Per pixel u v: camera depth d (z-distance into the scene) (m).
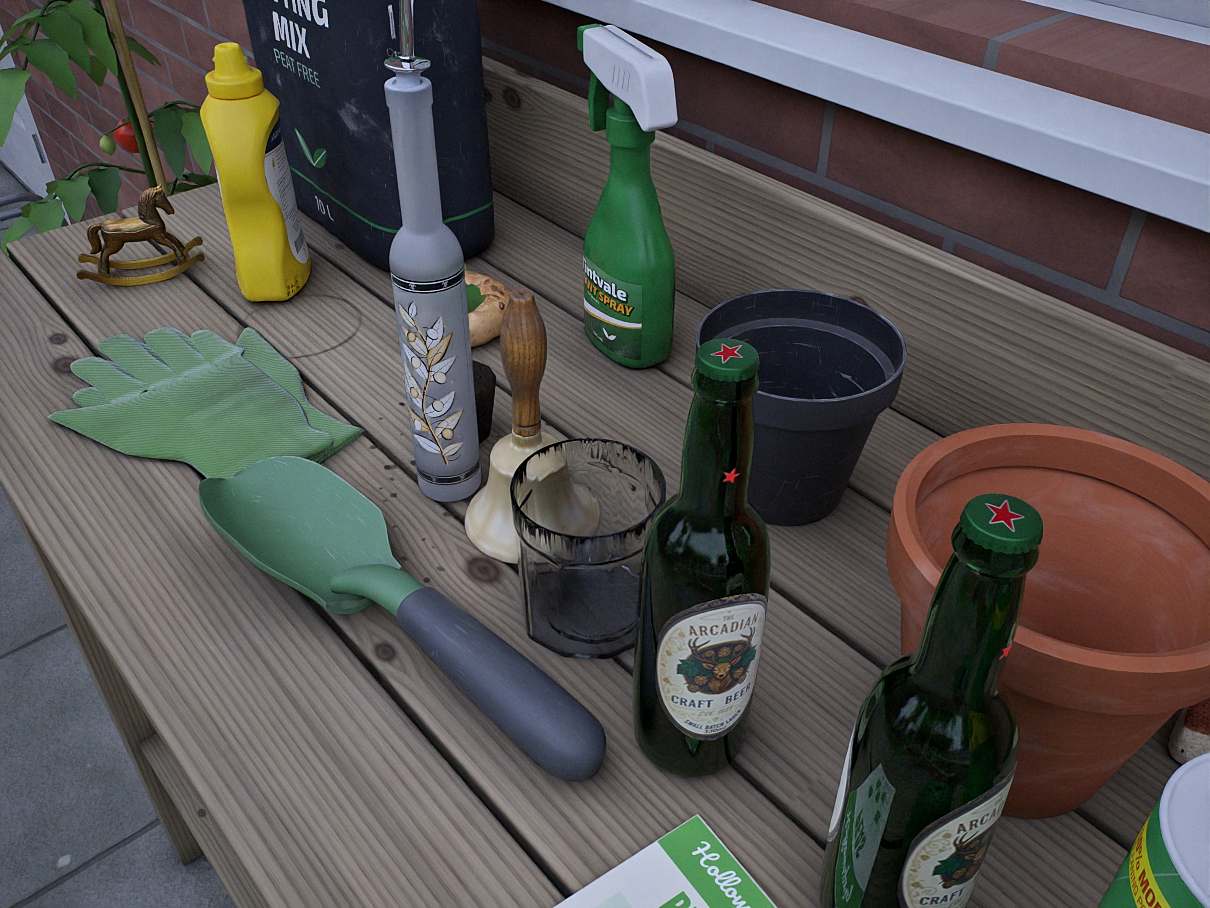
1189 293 0.592
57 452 0.702
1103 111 0.580
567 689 0.546
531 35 0.953
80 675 1.646
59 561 0.621
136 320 0.834
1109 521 0.490
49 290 0.872
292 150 0.934
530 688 0.505
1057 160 0.577
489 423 0.705
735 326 0.653
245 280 0.832
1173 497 0.468
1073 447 0.488
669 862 0.466
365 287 0.885
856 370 0.646
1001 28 0.637
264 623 0.582
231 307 0.851
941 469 0.481
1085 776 0.452
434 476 0.645
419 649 0.567
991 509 0.319
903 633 0.479
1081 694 0.391
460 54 0.800
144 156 1.215
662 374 0.773
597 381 0.766
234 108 0.773
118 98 2.006
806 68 0.682
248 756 0.514
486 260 0.919
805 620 0.583
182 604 0.593
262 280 0.832
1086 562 0.504
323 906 0.454
